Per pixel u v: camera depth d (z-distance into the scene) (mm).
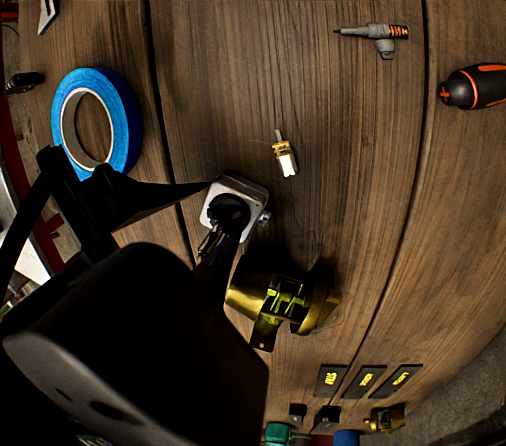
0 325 54
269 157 173
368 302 223
